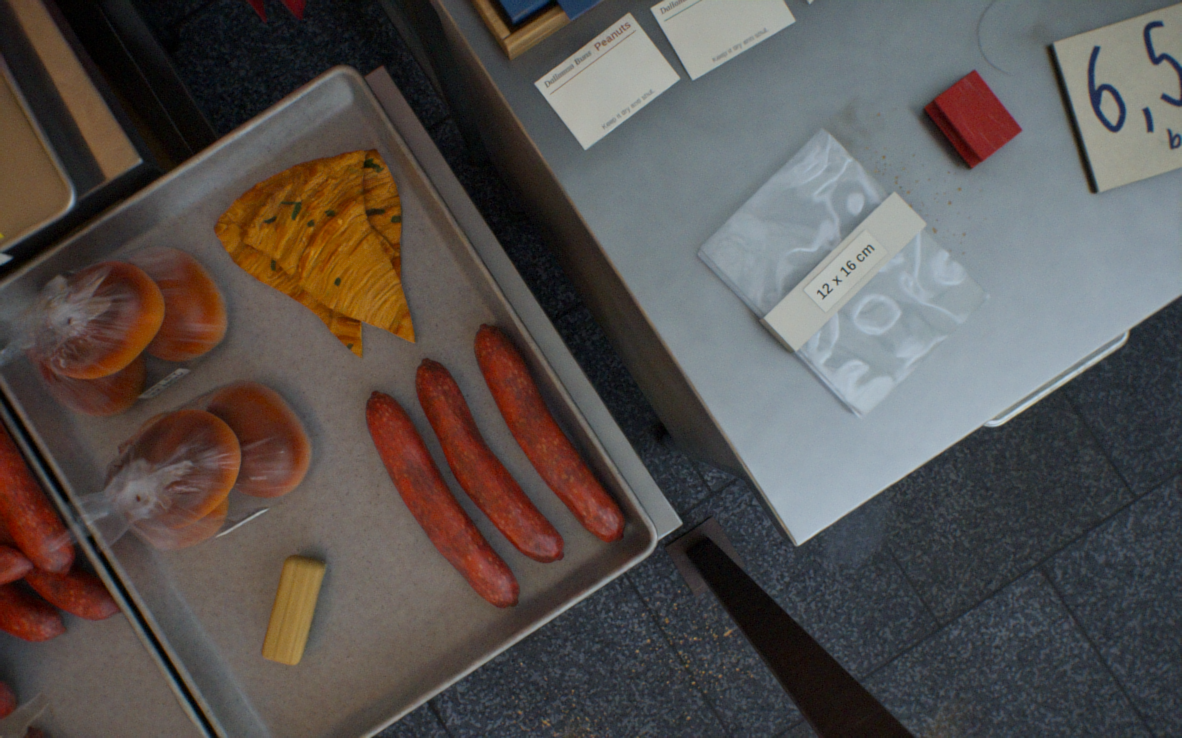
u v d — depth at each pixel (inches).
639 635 56.10
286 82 57.57
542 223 36.14
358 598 30.78
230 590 30.83
